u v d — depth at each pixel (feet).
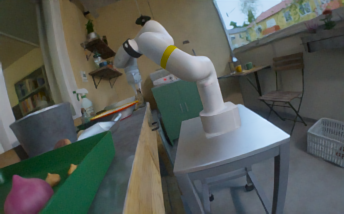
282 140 0.994
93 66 4.546
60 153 0.646
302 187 1.984
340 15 1.786
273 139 1.047
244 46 6.344
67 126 1.070
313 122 3.659
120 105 2.288
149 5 6.465
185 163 1.221
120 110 1.535
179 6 6.733
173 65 1.303
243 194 2.611
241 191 2.718
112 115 1.536
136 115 1.708
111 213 0.280
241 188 2.803
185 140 1.701
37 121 0.807
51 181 0.415
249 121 1.566
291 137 3.662
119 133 1.088
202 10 6.967
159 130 3.447
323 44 2.223
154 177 0.899
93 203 0.327
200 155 1.269
